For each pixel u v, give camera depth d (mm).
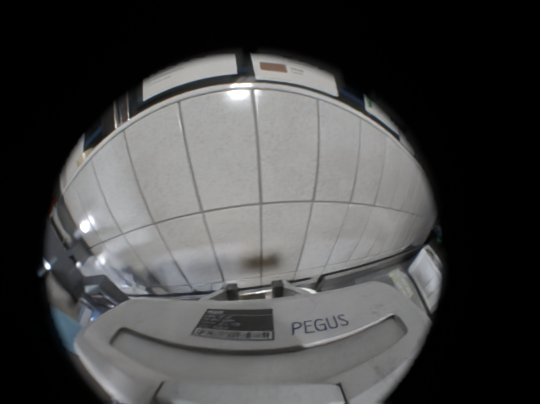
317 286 446
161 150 135
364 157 141
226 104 102
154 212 205
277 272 358
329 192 205
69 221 142
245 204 219
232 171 177
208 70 74
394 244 333
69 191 95
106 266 283
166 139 125
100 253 245
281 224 252
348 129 111
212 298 98
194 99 88
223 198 207
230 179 186
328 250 316
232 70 81
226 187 195
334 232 274
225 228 249
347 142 130
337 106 83
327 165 168
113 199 164
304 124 123
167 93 981
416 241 345
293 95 87
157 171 157
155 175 161
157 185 173
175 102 84
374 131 91
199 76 84
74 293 122
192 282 358
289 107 104
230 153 158
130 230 221
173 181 175
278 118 120
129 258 273
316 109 99
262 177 187
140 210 196
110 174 130
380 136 92
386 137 86
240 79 1054
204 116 112
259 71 85
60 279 87
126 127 84
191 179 178
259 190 204
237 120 122
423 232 292
